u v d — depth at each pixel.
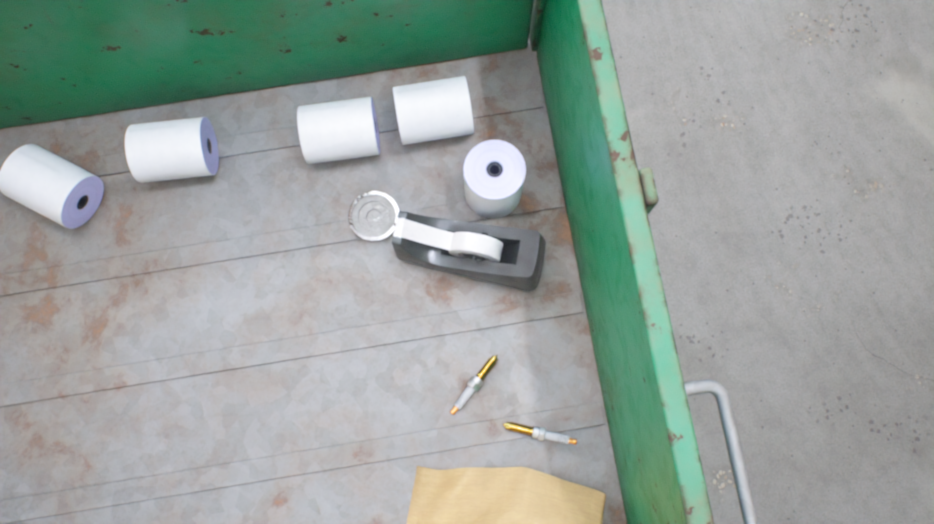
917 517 1.359
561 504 0.801
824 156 1.497
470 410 0.854
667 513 0.629
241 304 0.881
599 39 0.652
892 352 1.418
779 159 1.496
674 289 1.446
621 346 0.706
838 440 1.387
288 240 0.893
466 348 0.868
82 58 0.800
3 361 0.870
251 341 0.872
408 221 0.833
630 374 0.687
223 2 0.743
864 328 1.428
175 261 0.889
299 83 0.936
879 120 1.511
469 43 0.902
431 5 0.808
